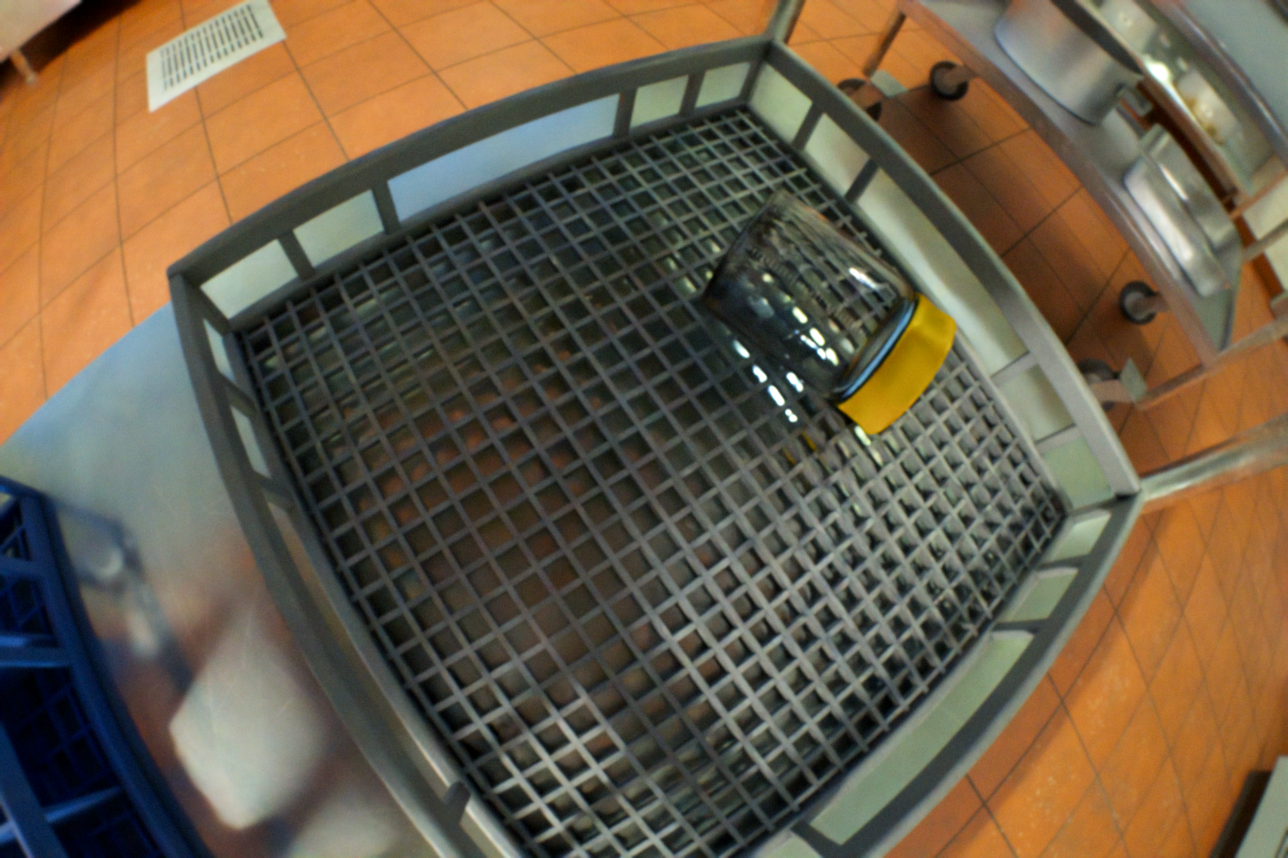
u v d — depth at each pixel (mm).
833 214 449
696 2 971
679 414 379
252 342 345
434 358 369
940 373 413
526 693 297
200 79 756
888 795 308
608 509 352
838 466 367
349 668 228
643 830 276
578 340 371
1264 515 801
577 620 315
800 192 446
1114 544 285
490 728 299
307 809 260
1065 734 571
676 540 340
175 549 299
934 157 901
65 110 711
